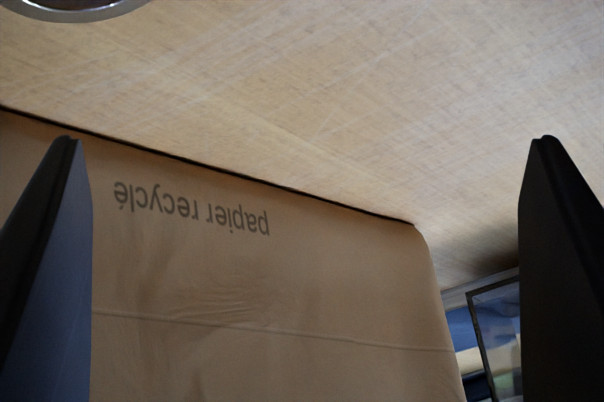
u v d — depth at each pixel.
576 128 0.306
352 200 0.329
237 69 0.233
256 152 0.279
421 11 0.224
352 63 0.241
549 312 0.099
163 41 0.215
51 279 0.093
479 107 0.278
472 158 0.314
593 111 0.296
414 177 0.320
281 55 0.231
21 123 0.229
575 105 0.289
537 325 0.104
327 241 0.310
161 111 0.246
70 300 0.100
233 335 0.257
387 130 0.282
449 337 0.345
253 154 0.280
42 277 0.090
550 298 0.099
